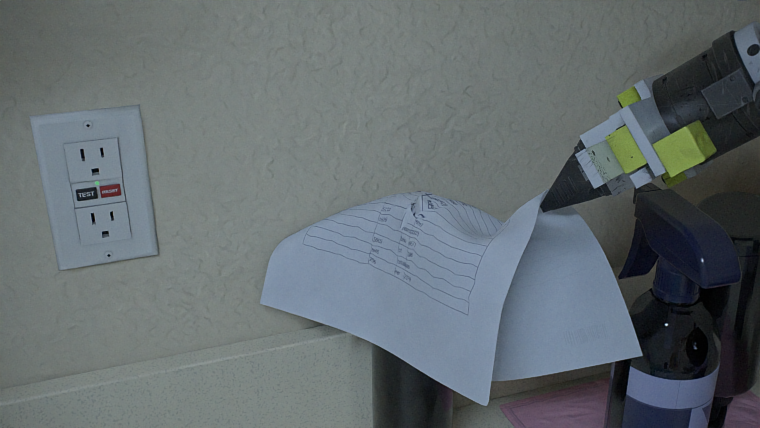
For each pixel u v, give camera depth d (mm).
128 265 620
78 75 556
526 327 602
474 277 524
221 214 630
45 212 584
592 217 755
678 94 474
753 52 449
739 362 649
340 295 628
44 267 599
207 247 637
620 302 547
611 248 777
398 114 648
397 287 588
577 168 504
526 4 648
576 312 580
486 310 518
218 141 607
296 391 691
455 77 652
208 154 608
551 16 660
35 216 583
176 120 590
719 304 621
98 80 561
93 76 559
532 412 753
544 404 763
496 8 641
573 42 676
